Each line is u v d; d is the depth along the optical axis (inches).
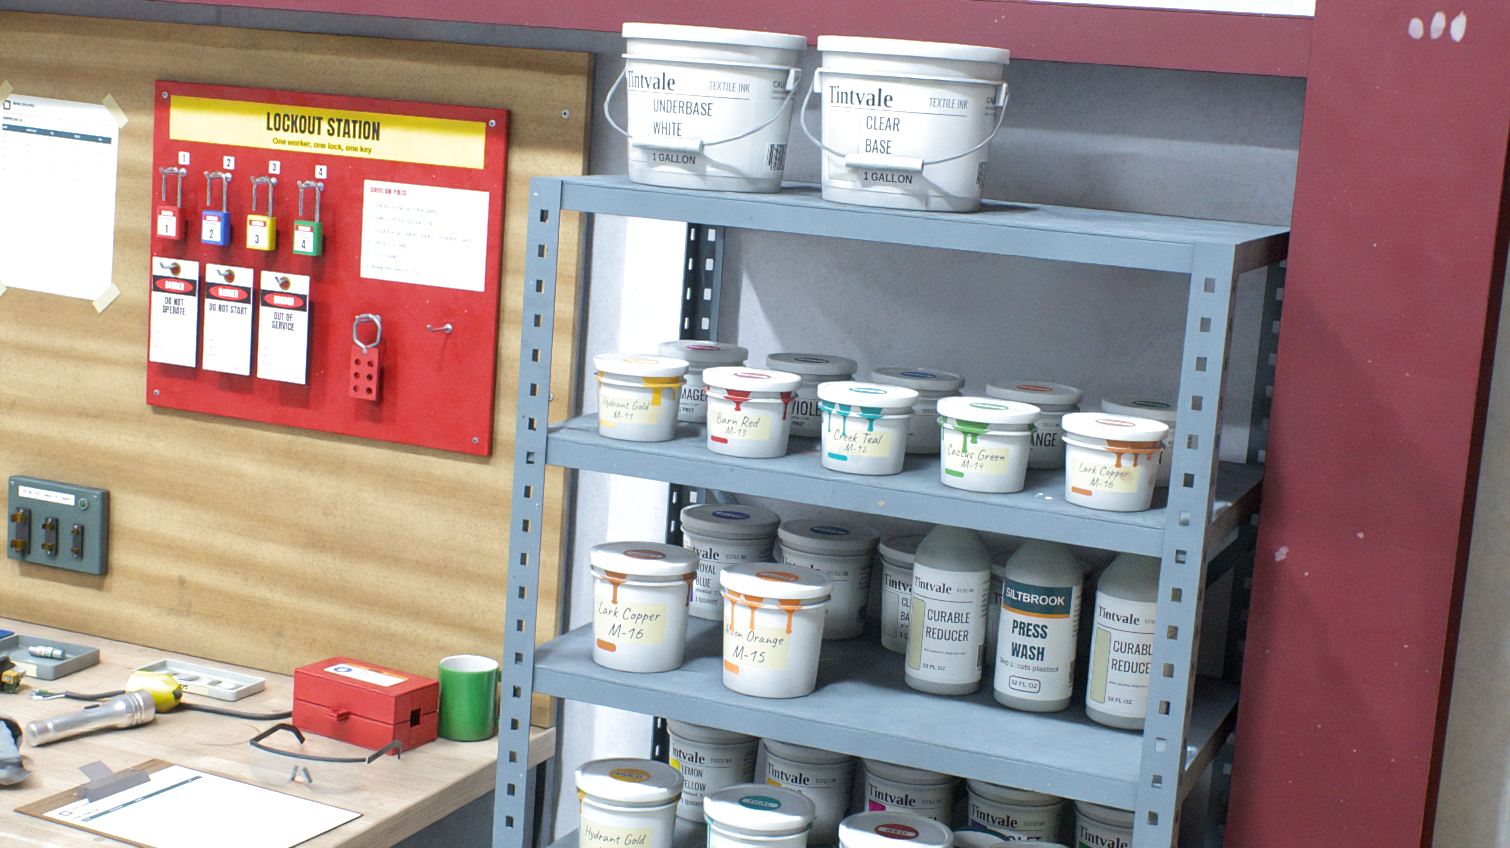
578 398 112.28
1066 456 85.46
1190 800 102.09
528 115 108.73
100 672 116.76
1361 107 84.62
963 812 106.64
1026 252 82.74
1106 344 101.07
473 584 113.24
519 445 92.26
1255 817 90.17
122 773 99.41
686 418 97.98
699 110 88.95
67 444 122.60
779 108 90.47
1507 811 96.50
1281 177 97.07
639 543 96.53
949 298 103.79
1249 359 98.58
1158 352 100.16
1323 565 87.64
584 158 108.00
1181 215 99.01
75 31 118.99
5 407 124.03
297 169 113.87
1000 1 93.12
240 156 115.16
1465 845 97.39
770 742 102.75
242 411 117.06
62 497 122.05
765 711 89.35
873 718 89.14
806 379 95.77
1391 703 87.33
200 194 116.45
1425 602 86.26
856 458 87.80
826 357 99.00
